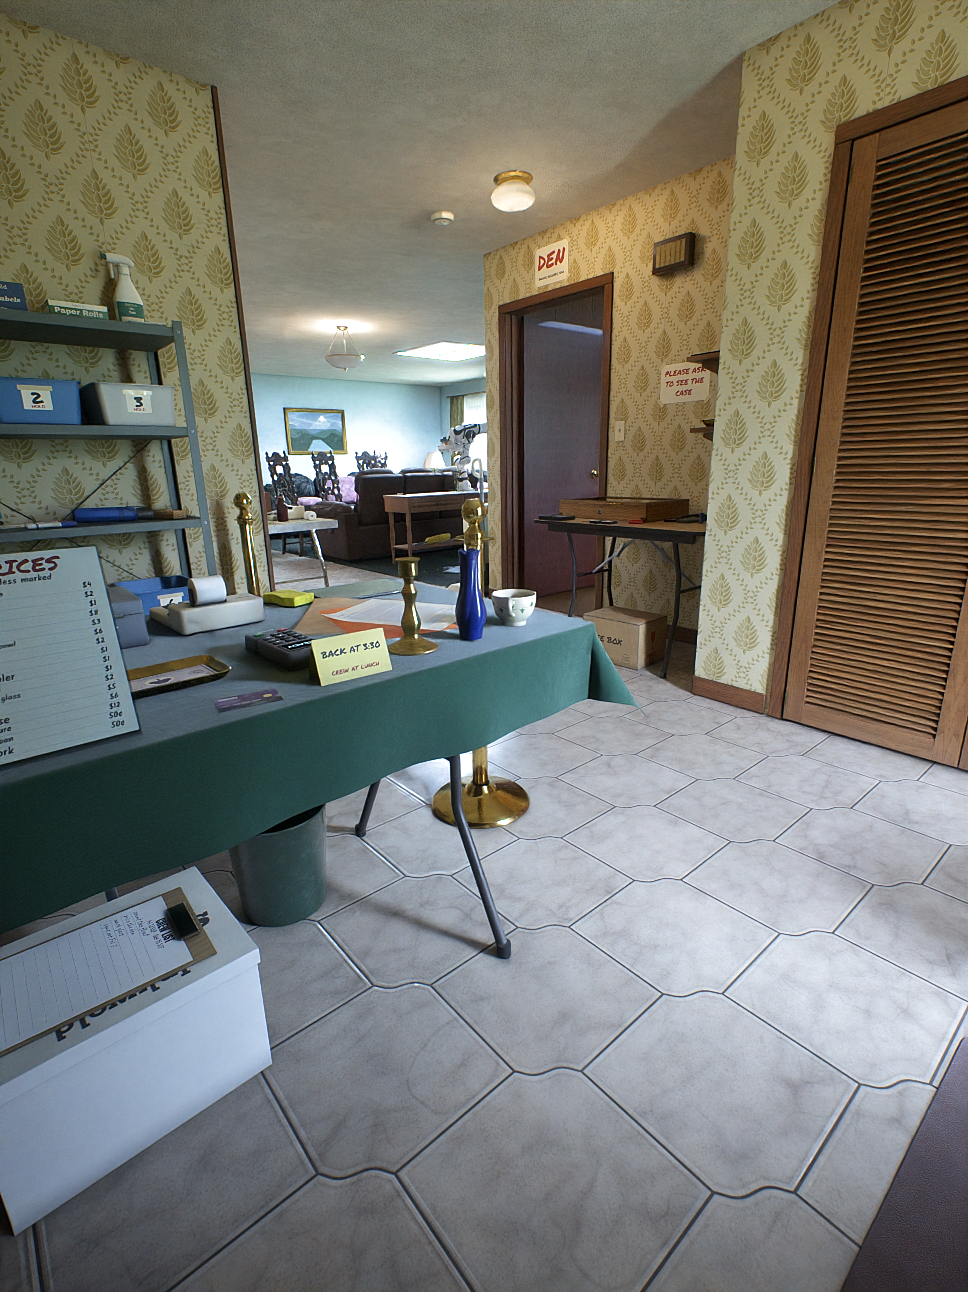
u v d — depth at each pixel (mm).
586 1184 948
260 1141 1019
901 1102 1057
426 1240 884
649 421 3604
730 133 2786
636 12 2018
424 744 1031
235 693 913
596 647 1263
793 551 2420
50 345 2199
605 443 3849
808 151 2134
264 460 9890
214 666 1015
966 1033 1180
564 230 3787
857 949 1385
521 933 1454
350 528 6852
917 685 2185
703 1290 825
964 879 1603
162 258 2363
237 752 816
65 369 2240
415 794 2075
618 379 3705
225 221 2474
